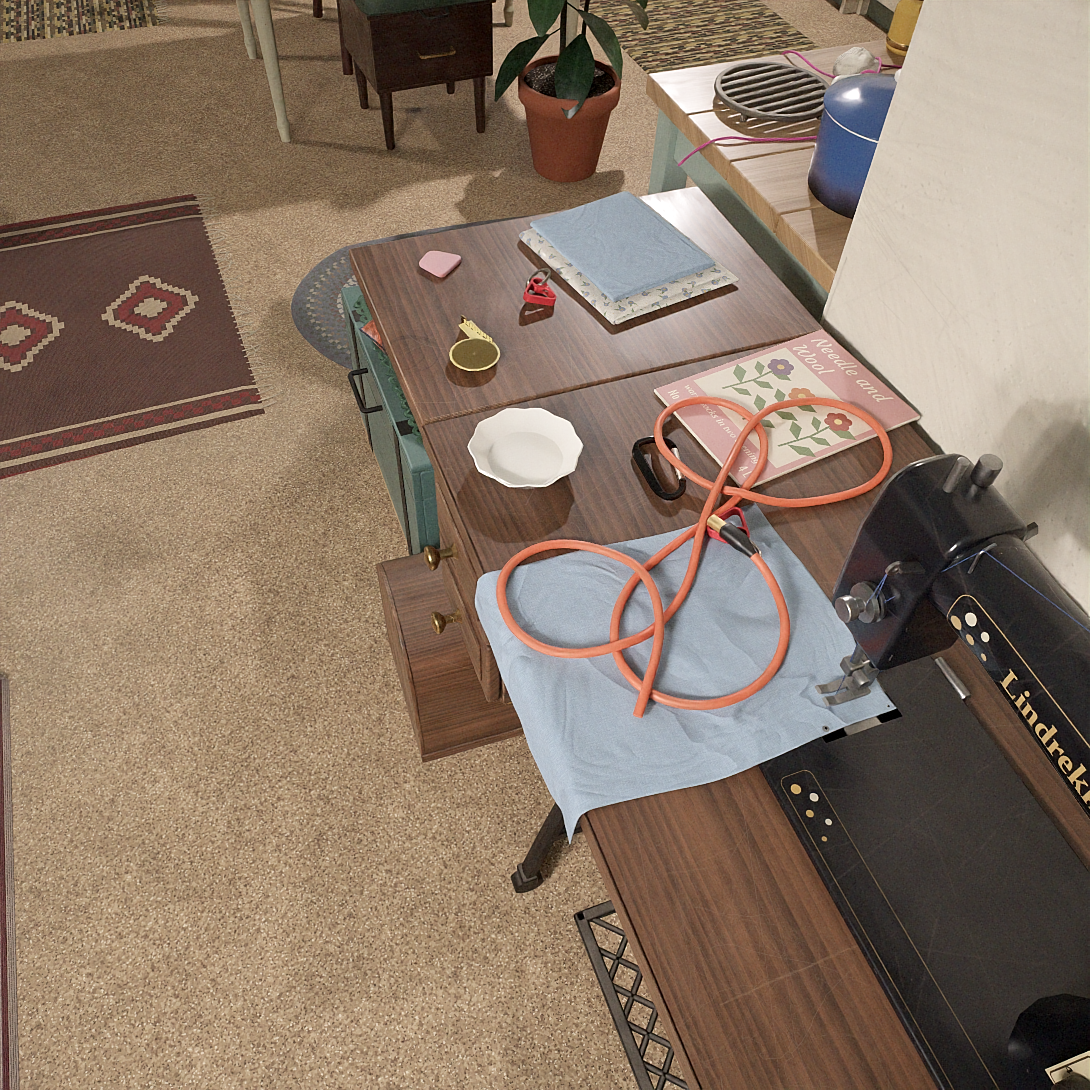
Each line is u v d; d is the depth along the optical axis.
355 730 1.525
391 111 2.589
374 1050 1.234
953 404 0.863
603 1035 1.253
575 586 0.762
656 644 0.713
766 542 0.797
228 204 2.474
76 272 2.262
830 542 0.800
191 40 3.071
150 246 2.338
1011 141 0.727
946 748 0.674
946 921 0.597
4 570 1.705
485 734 1.493
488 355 0.928
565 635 0.731
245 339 2.132
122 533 1.767
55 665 1.584
